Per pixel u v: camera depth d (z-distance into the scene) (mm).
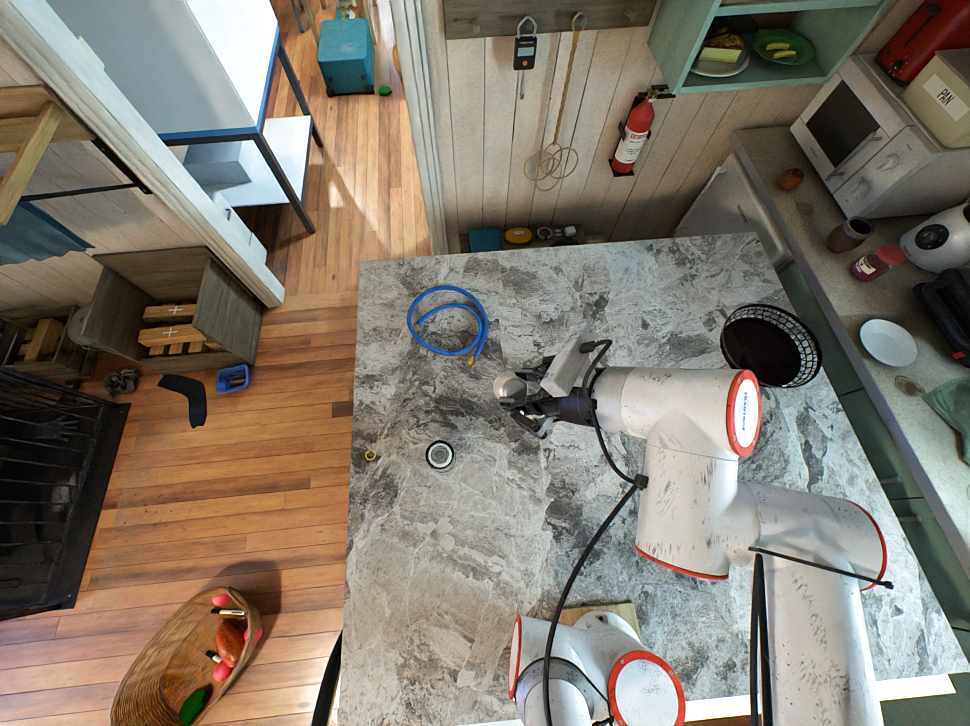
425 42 1070
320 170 2602
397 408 995
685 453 342
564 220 1777
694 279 1150
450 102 1230
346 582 836
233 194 2203
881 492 900
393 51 2886
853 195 1183
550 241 1729
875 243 1185
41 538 1683
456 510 893
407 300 1130
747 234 1218
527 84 1201
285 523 1702
